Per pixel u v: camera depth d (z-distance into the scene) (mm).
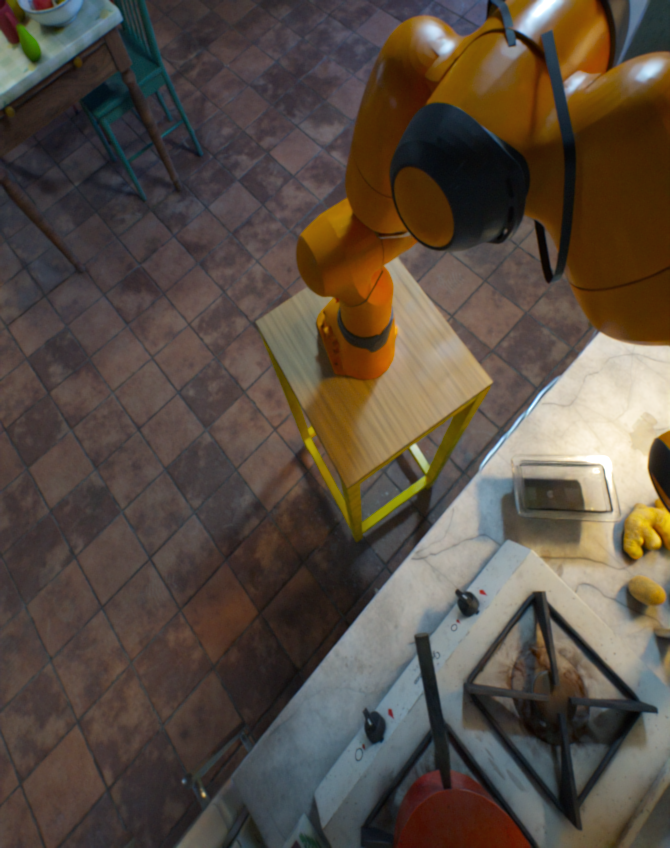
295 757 747
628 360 916
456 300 2030
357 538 1607
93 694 1639
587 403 895
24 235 2491
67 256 2238
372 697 763
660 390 887
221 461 1893
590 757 642
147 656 1660
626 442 860
